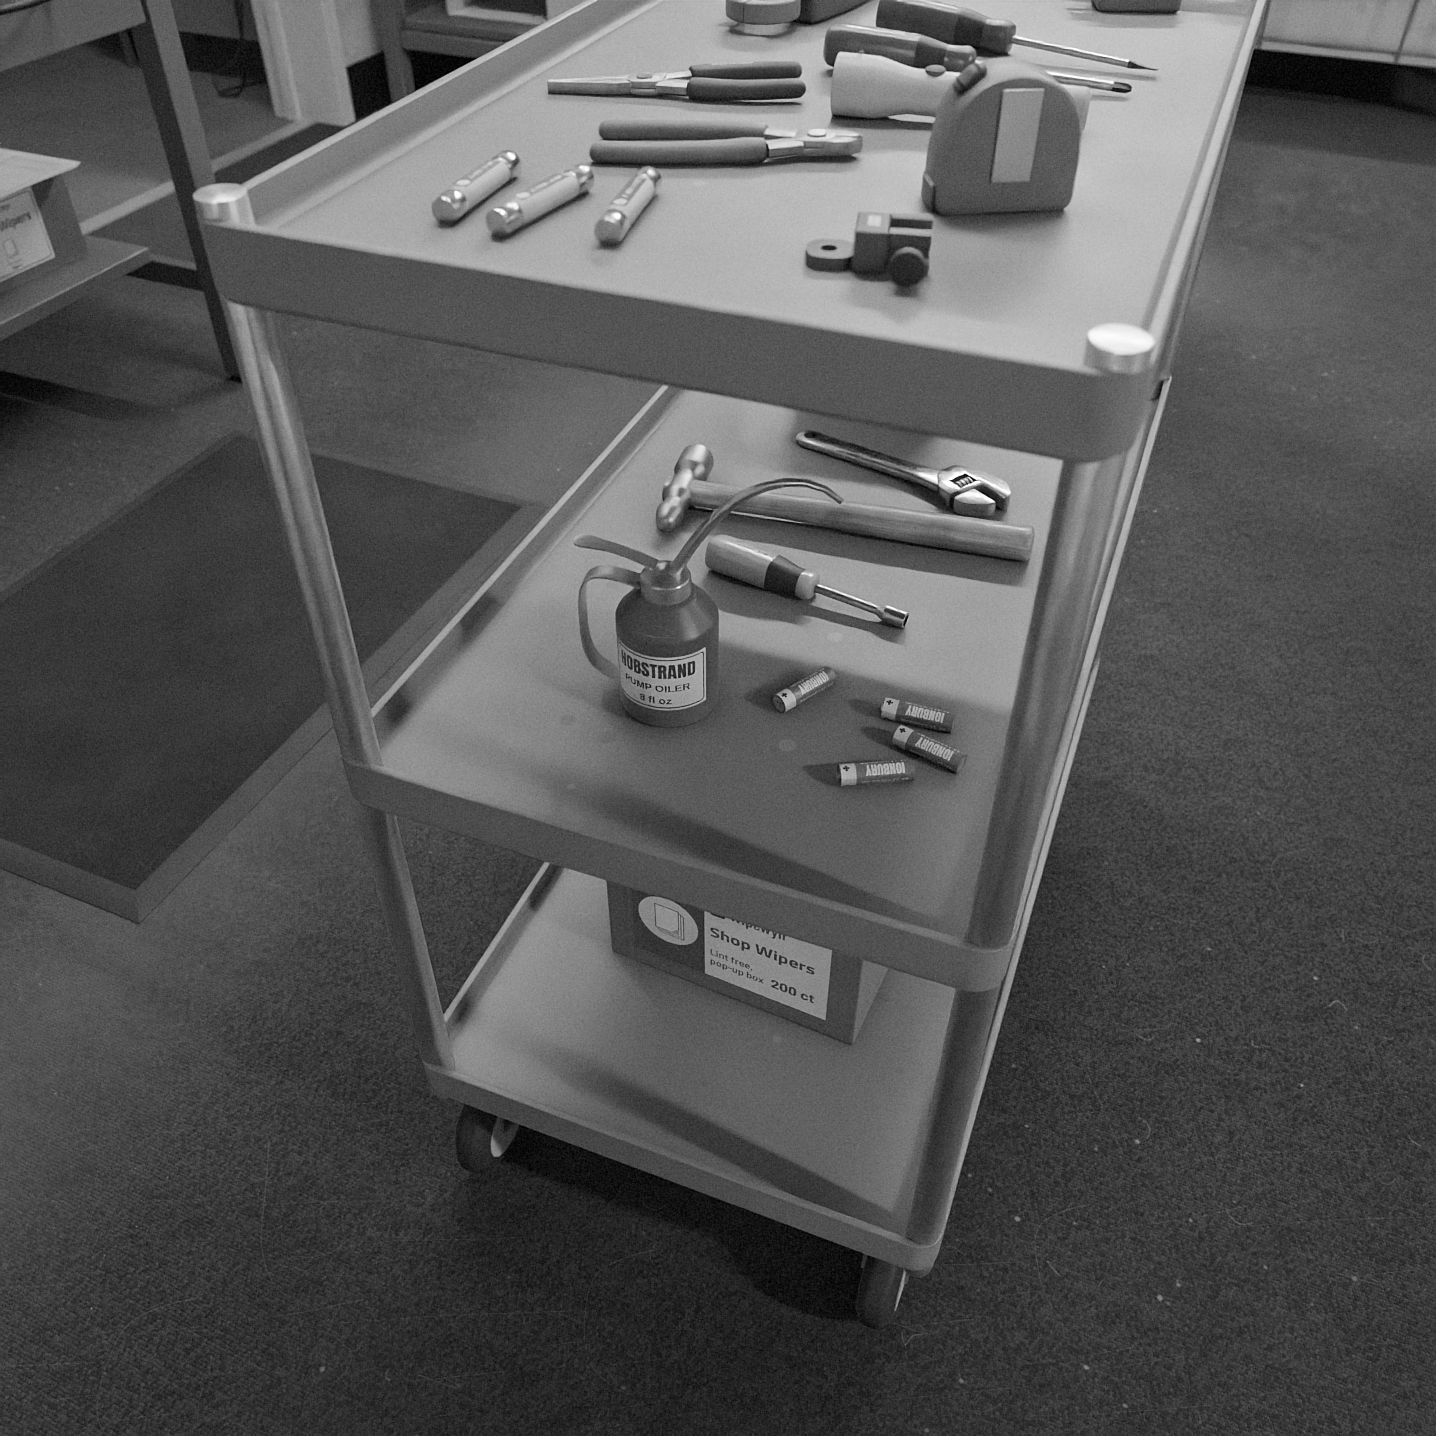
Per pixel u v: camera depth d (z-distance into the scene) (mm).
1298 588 1857
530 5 3441
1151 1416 1025
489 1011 1133
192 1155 1195
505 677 932
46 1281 1107
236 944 1378
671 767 861
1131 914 1407
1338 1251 1126
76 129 3383
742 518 1087
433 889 1435
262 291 615
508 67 827
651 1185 1172
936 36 887
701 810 832
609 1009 1135
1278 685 1696
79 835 1484
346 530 1954
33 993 1331
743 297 590
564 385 2320
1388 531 1966
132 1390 1041
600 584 1017
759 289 597
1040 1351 1063
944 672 935
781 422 1209
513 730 889
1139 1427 1019
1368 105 3522
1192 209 612
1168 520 1989
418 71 3622
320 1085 1250
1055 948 1373
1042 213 667
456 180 704
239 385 2321
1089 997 1326
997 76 625
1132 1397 1036
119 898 1419
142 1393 1039
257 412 671
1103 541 544
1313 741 1615
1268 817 1516
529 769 860
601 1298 1096
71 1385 1044
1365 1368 1052
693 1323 1080
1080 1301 1093
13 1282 1106
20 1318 1084
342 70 3332
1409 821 1511
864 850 805
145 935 1387
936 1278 1108
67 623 1782
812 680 906
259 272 608
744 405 1234
